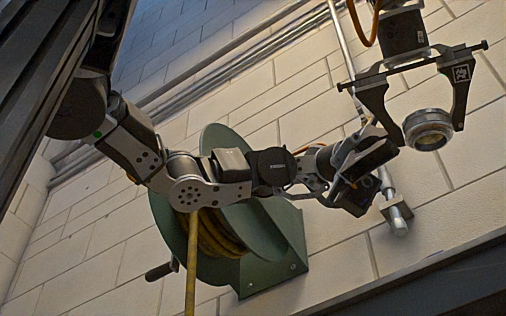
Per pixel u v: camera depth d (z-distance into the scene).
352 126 1.477
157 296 1.477
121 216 1.924
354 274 1.125
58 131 0.658
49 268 1.986
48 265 2.008
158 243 1.657
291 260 1.255
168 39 3.041
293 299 1.178
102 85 0.655
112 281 1.667
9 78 0.355
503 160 1.094
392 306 0.434
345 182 0.757
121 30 0.578
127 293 1.573
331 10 1.915
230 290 1.321
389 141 0.692
